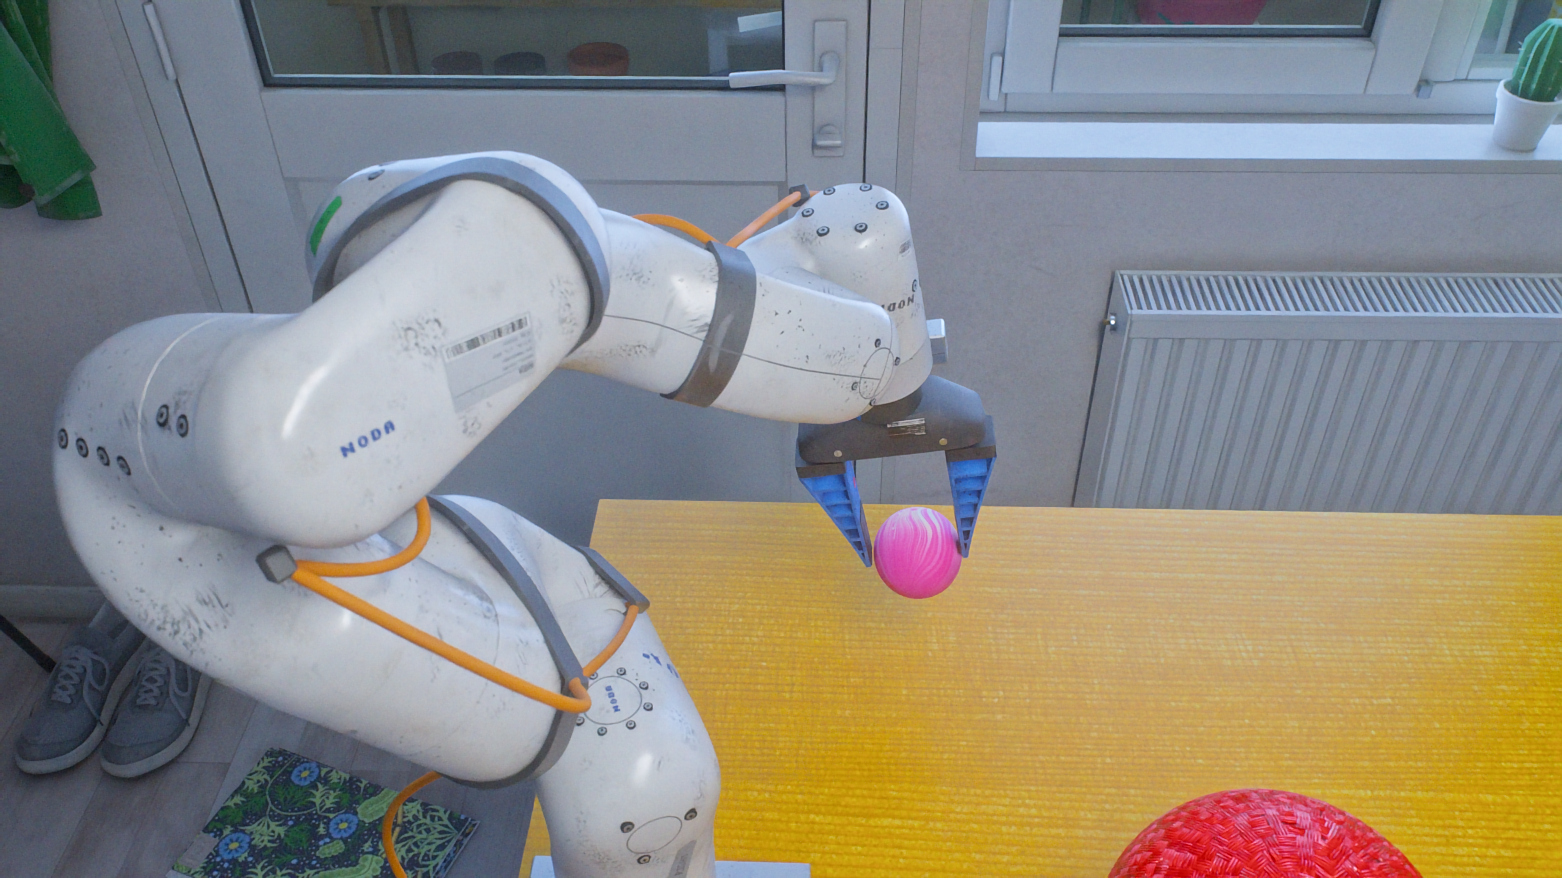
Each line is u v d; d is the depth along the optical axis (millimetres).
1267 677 1114
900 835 1000
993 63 1711
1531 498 1852
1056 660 1130
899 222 796
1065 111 1769
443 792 2007
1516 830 998
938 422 900
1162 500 1883
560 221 522
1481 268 1766
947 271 1794
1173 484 1858
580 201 544
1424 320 1664
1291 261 1768
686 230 695
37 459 2068
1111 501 1879
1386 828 1000
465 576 635
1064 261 1778
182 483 472
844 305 712
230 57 1629
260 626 528
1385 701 1093
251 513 452
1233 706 1091
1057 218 1736
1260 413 1777
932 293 1817
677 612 1177
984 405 1941
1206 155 1679
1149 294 1707
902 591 1023
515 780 624
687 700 716
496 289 504
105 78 1651
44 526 2164
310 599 535
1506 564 1213
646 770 664
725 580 1207
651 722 680
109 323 1894
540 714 617
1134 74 1711
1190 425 1786
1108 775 1040
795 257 794
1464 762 1046
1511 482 1836
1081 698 1099
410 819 1954
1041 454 1998
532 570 676
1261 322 1675
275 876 1883
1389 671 1117
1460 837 994
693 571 1216
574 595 742
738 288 669
